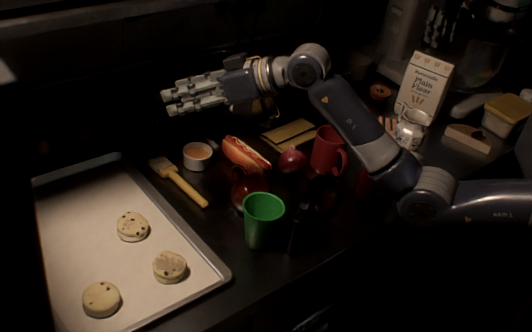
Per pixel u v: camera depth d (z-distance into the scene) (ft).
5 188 1.751
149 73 4.953
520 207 2.717
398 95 5.330
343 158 4.239
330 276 3.971
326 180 3.952
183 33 5.087
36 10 2.677
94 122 4.540
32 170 3.943
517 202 2.726
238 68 2.998
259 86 2.953
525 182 2.766
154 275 3.314
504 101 5.501
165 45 5.026
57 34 4.249
